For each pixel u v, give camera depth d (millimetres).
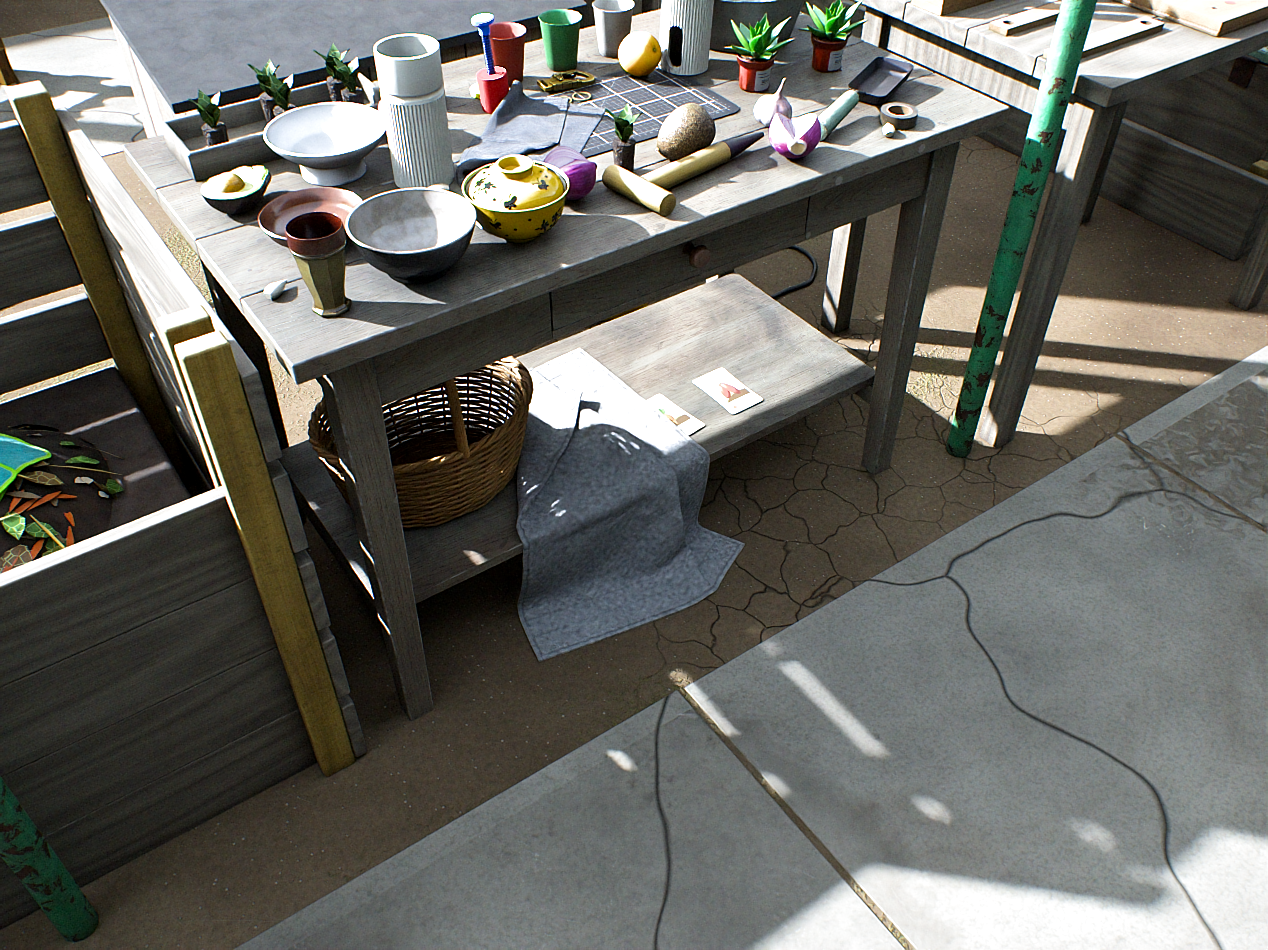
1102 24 1844
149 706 1392
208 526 1286
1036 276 1943
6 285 1716
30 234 1694
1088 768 1653
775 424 1943
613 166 1438
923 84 1708
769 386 2018
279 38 2138
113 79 3488
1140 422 2256
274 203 1365
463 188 1317
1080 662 1800
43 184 1665
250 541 1293
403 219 1327
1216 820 1590
